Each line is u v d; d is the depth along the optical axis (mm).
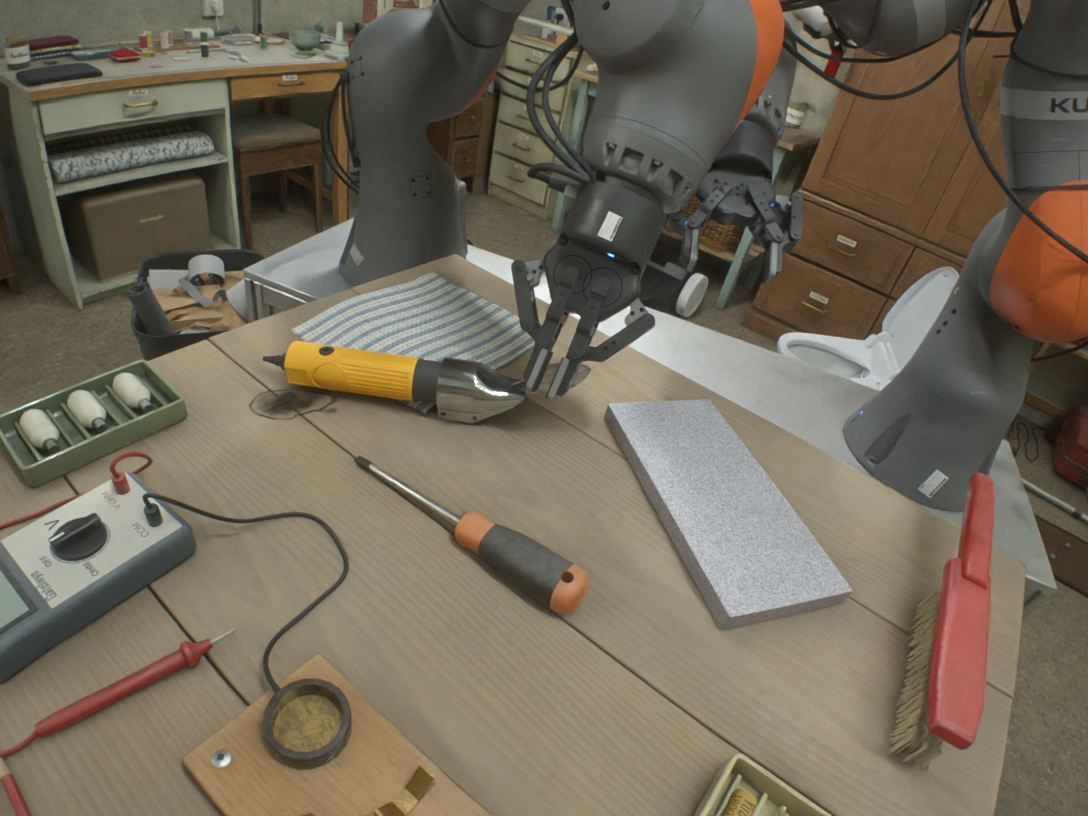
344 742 304
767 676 408
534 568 410
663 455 545
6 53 1634
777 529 497
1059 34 557
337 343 614
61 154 1795
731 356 1125
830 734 381
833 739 378
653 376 678
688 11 392
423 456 514
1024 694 1457
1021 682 1487
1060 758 1314
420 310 695
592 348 497
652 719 371
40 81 1554
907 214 2199
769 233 608
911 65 1981
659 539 490
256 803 278
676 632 424
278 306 1069
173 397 494
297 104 2891
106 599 345
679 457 547
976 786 363
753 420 647
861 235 2328
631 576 455
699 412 608
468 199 3407
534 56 2958
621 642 410
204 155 2124
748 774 339
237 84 2020
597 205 461
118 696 309
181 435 480
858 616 463
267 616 376
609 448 569
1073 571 1860
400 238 1021
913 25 593
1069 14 533
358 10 2868
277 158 2380
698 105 433
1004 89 661
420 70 860
